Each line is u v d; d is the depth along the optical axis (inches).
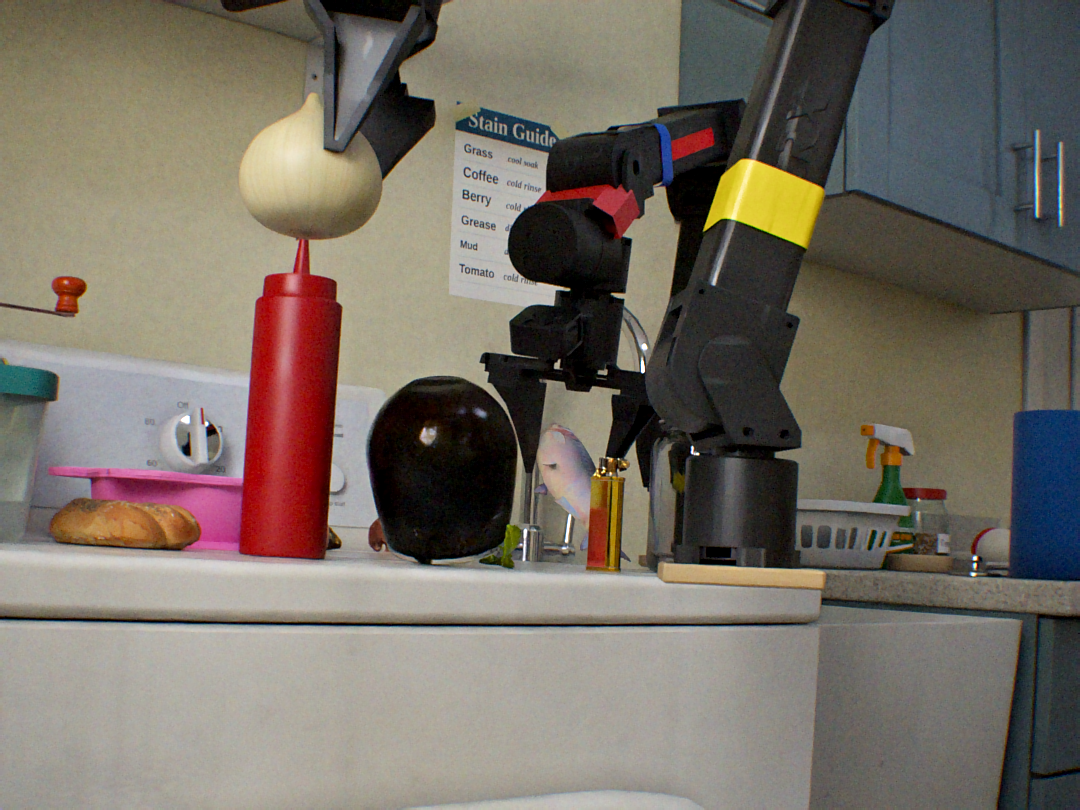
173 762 26.48
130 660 26.00
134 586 26.04
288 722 28.22
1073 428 61.45
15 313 53.57
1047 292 90.93
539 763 32.60
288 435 32.97
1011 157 79.16
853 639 49.24
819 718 48.12
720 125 51.03
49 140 54.64
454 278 68.00
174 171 58.34
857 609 64.55
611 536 37.25
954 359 97.02
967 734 54.61
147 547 32.43
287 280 33.50
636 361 62.44
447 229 67.87
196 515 37.39
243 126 60.59
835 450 87.46
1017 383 102.79
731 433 28.02
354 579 29.33
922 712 52.37
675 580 27.92
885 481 83.49
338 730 29.00
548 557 67.89
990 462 99.82
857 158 68.91
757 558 28.17
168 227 58.10
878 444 90.56
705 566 27.95
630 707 34.61
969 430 98.03
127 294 56.79
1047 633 58.37
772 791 38.14
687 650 36.02
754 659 37.75
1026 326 103.37
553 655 32.99
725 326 28.57
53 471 37.87
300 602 28.44
